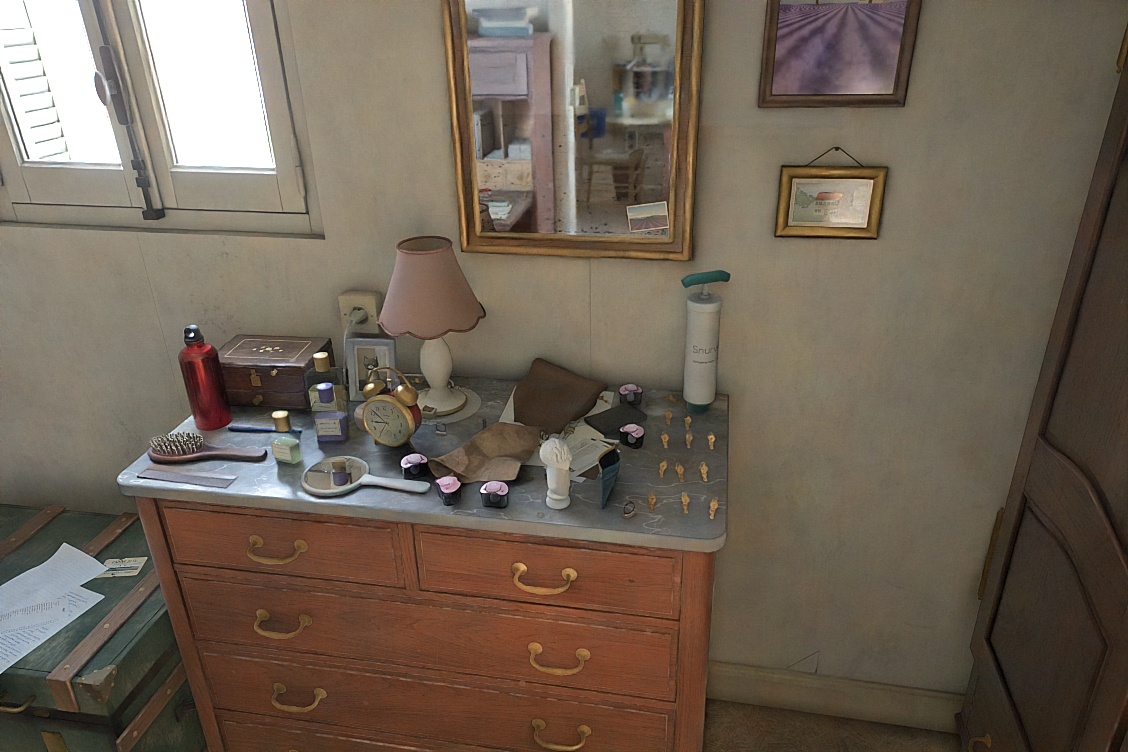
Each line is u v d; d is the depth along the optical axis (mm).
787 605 1901
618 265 1618
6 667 1553
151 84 1672
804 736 1949
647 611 1354
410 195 1637
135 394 1996
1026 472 1498
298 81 1610
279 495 1383
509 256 1654
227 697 1655
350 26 1516
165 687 1685
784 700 2009
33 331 1969
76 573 1778
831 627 1904
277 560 1410
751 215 1526
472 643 1462
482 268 1676
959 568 1771
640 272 1616
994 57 1343
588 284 1647
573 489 1377
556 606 1391
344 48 1535
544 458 1290
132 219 1818
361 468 1434
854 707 1976
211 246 1775
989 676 1627
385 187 1640
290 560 1409
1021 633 1484
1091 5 1290
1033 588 1443
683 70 1420
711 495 1353
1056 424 1388
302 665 1574
